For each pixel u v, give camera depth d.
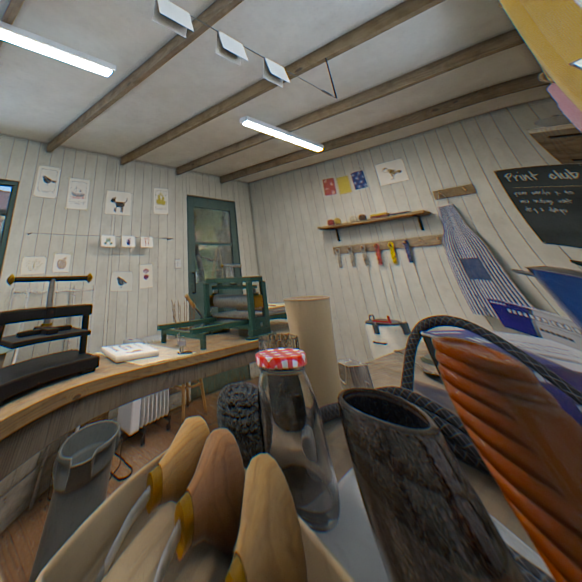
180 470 0.359
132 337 3.110
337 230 3.870
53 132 3.059
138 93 2.492
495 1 1.795
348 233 3.777
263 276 4.452
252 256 4.562
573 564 0.245
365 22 1.898
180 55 2.087
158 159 3.909
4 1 1.630
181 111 2.800
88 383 1.253
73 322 2.835
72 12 1.721
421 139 3.480
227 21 1.830
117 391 1.344
